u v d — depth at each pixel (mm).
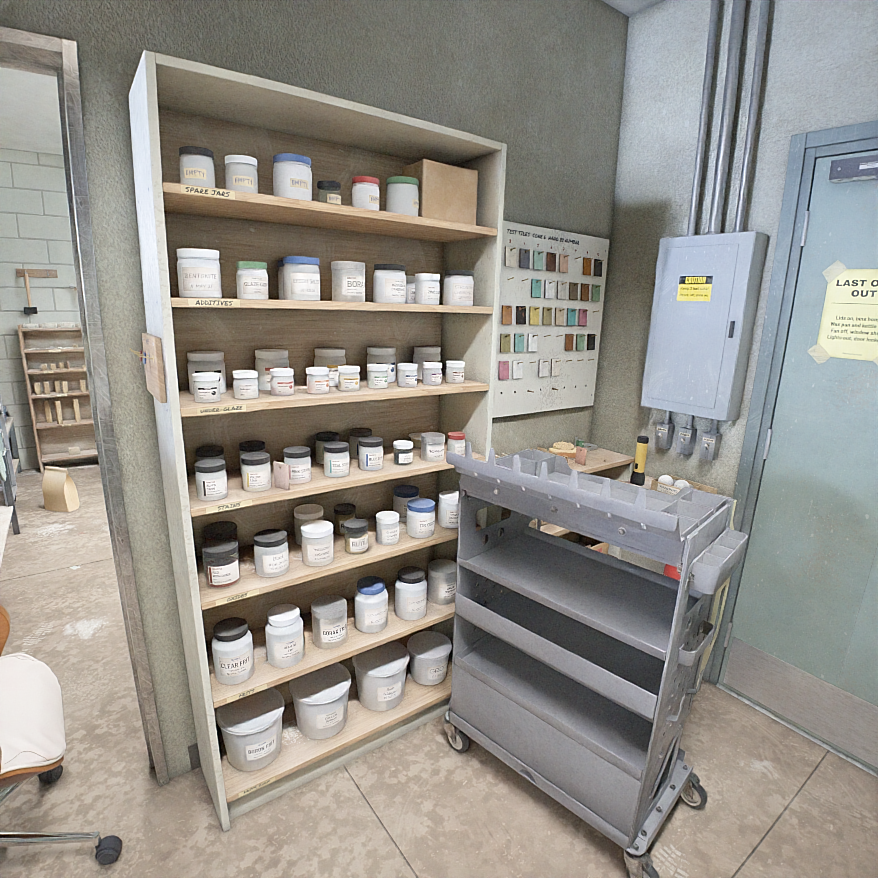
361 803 1556
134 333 1284
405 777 1654
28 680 1311
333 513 1737
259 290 1222
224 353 1417
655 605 1389
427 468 1586
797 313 1711
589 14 1909
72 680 2004
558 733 1418
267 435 1542
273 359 1393
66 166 1181
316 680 1682
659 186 2042
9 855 1317
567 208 2066
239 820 1479
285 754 1583
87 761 1641
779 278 1726
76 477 4360
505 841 1450
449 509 1735
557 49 1858
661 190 2038
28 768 1071
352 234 1556
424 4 1524
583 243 2119
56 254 4297
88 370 1306
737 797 1591
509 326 1981
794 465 1780
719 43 1774
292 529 1660
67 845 1362
